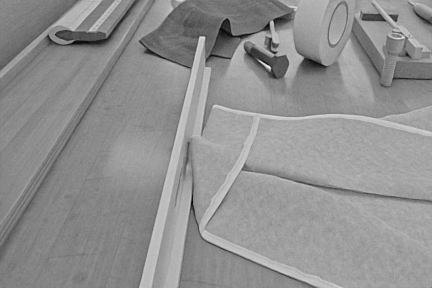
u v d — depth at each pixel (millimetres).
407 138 332
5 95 362
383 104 387
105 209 267
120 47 468
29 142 304
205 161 278
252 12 581
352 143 323
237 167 279
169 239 224
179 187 258
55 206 268
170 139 333
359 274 224
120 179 292
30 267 229
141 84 412
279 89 408
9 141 305
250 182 267
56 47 453
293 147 309
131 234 250
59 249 239
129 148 322
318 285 221
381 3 655
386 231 234
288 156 297
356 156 312
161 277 202
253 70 443
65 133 323
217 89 406
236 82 419
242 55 476
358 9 627
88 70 406
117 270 228
